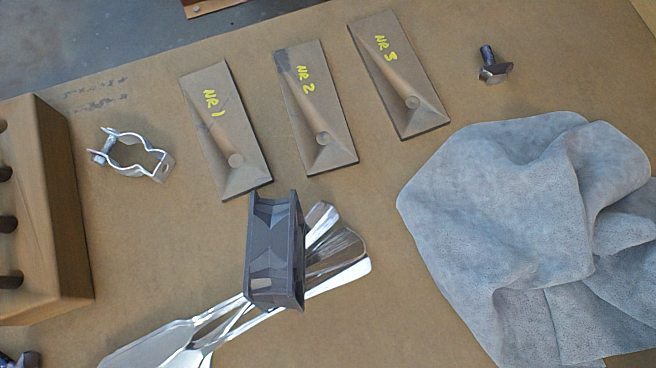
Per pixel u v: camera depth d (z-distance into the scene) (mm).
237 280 294
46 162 289
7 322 263
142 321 288
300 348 279
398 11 358
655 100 324
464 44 346
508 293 280
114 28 1465
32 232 269
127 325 287
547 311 276
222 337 268
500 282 251
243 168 313
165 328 280
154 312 289
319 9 362
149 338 272
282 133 327
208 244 303
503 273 255
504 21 351
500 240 280
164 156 306
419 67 334
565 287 272
